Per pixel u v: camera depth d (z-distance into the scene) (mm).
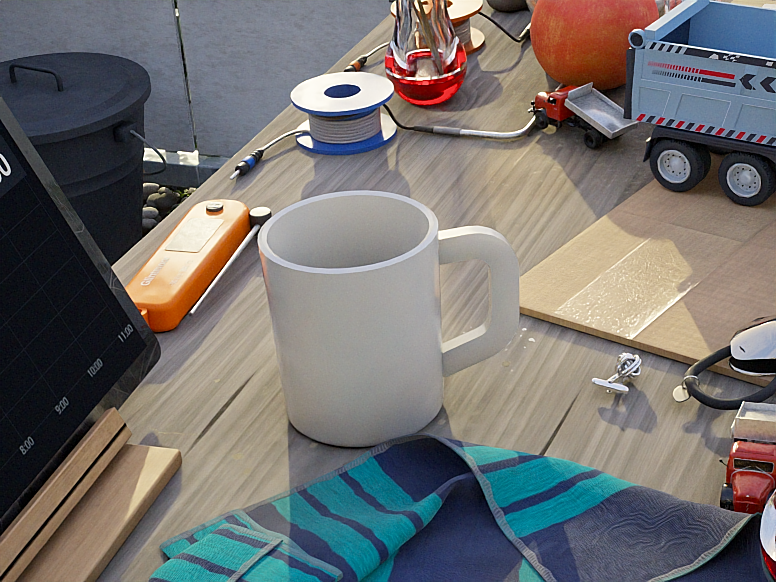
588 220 975
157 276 918
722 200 973
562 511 728
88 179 2372
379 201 805
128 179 2436
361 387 768
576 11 1092
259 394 837
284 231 796
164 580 695
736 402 781
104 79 2436
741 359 808
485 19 1279
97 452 766
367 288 743
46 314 782
